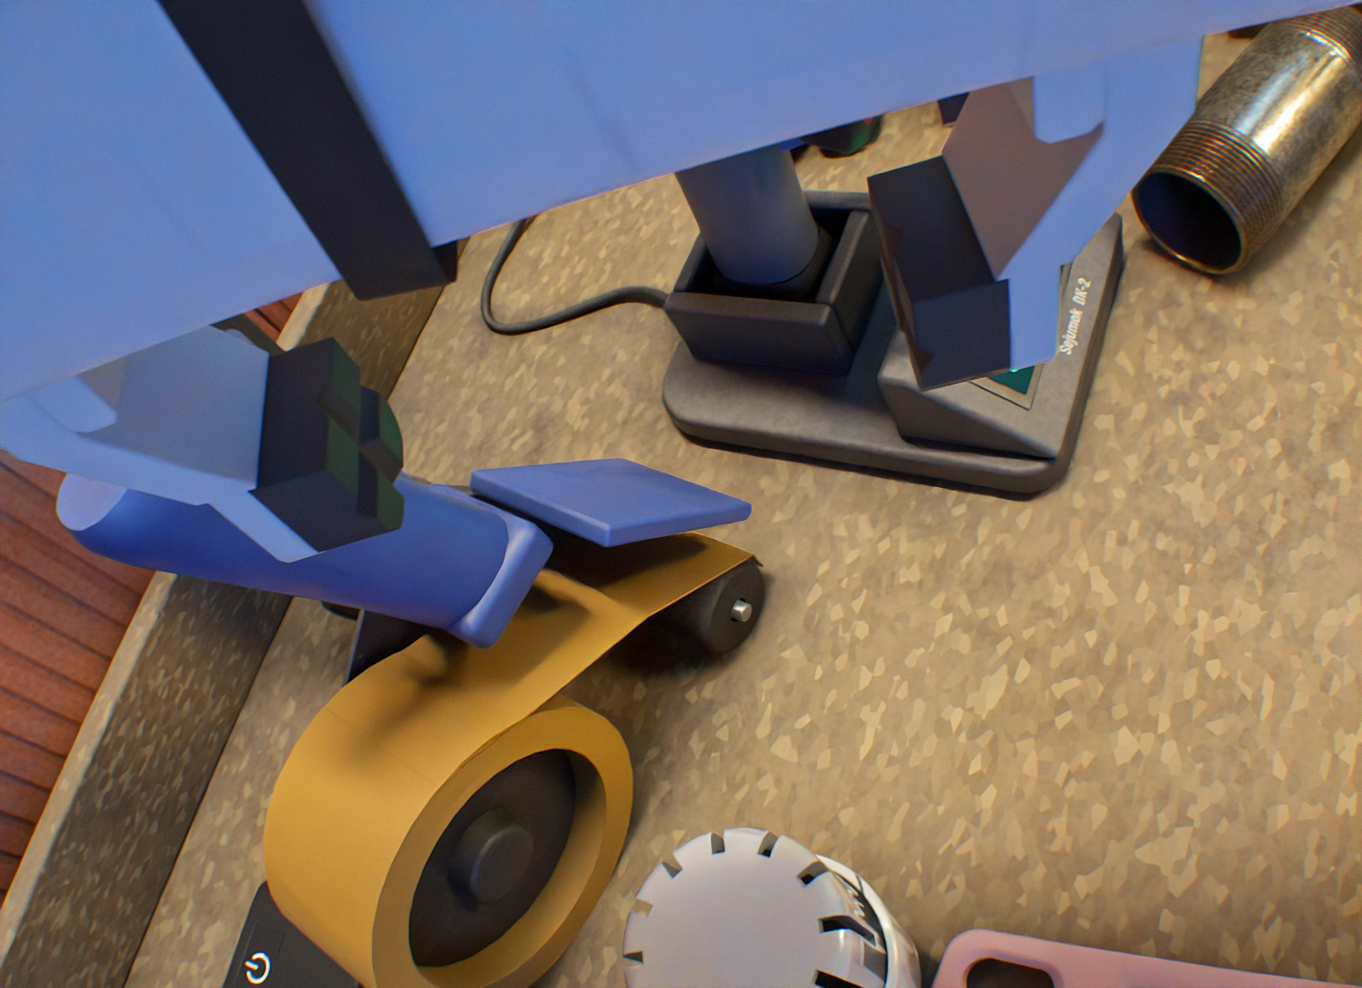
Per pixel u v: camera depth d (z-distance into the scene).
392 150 0.066
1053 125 0.081
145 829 0.397
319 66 0.055
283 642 0.445
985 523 0.347
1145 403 0.344
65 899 0.366
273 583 0.222
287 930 0.359
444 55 0.061
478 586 0.268
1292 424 0.319
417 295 0.501
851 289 0.368
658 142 0.069
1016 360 0.110
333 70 0.056
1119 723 0.299
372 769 0.270
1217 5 0.064
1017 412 0.328
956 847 0.301
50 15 0.054
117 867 0.386
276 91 0.056
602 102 0.066
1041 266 0.097
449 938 0.301
